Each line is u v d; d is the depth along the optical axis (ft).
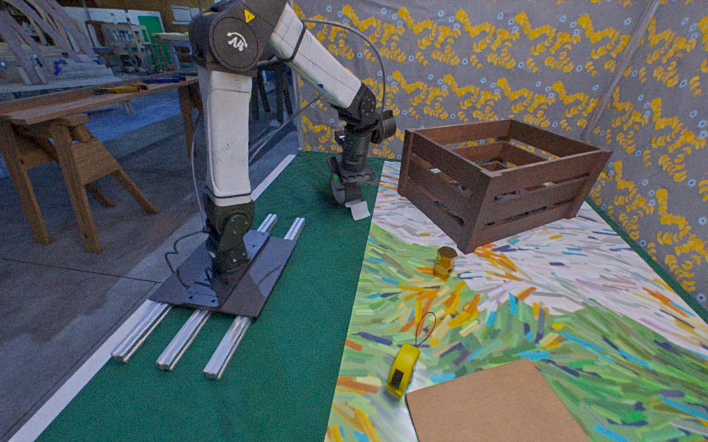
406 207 2.552
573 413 1.215
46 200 6.518
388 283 1.788
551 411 1.205
